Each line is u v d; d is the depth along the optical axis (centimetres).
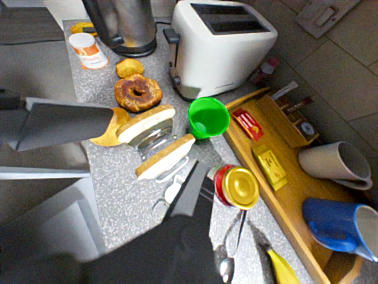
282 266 21.2
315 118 38.1
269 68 38.8
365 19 25.1
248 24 28.3
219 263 22.0
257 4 41.4
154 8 50.0
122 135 18.9
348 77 29.6
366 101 28.5
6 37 130.4
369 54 26.1
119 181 24.3
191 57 23.7
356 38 26.8
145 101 30.1
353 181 32.4
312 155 31.0
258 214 26.9
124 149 27.0
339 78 31.0
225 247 23.2
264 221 26.5
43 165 89.9
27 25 143.1
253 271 22.5
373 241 22.1
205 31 21.7
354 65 28.3
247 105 39.7
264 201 28.0
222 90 37.4
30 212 68.6
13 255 55.2
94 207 75.0
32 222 67.1
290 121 33.5
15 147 5.0
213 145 31.9
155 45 42.5
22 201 79.7
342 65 29.8
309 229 24.2
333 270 23.4
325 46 31.2
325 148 29.1
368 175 25.5
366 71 27.1
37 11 156.2
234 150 31.2
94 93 31.4
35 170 46.6
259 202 28.0
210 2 27.7
